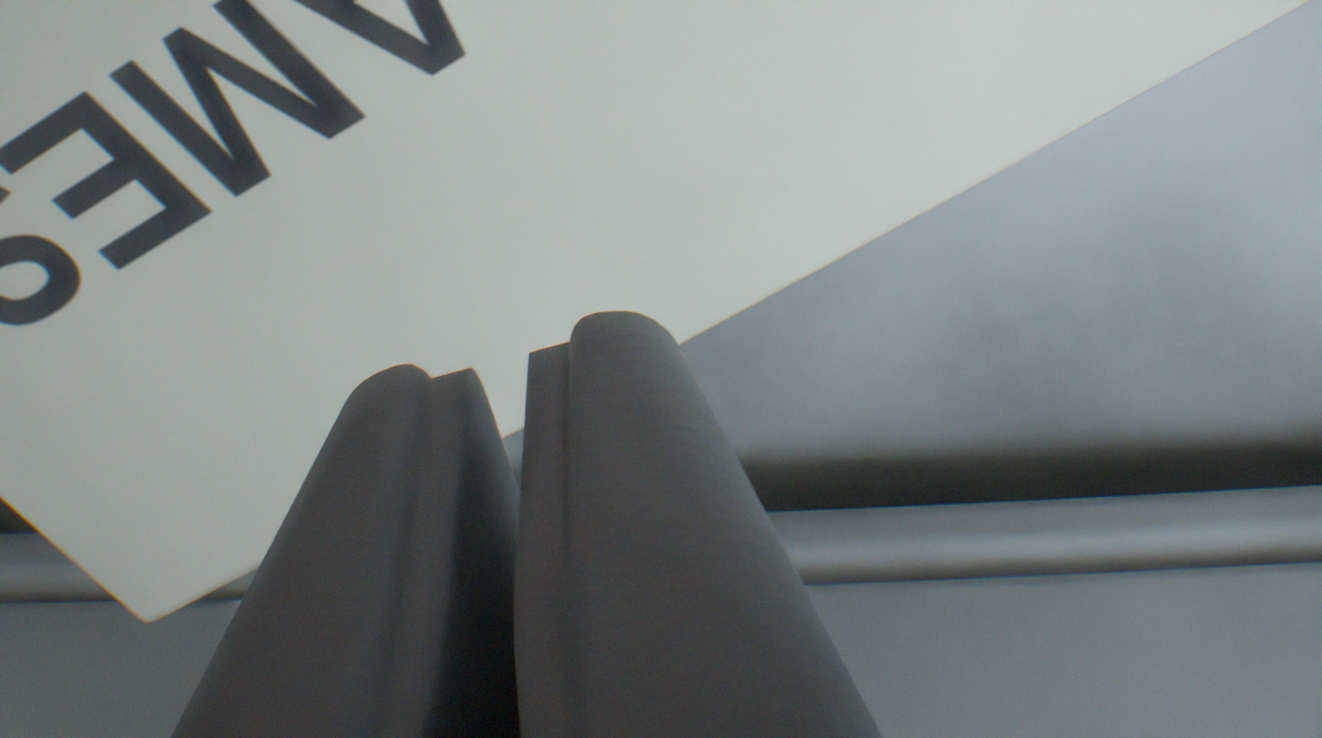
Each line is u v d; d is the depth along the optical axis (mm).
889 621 253
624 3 199
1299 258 252
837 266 261
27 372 225
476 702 69
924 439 269
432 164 208
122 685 265
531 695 64
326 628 68
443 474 75
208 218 214
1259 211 250
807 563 261
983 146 200
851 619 254
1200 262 254
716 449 72
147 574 234
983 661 248
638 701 62
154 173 213
